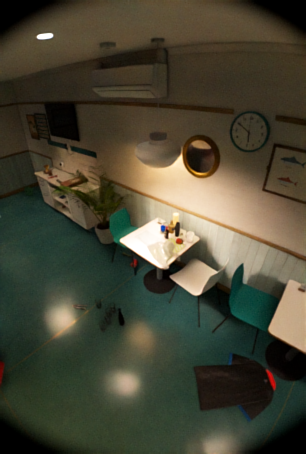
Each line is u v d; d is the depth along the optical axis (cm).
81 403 178.9
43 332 237.3
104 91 241.7
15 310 260.2
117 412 173.8
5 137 477.2
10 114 465.2
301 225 182.9
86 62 260.8
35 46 136.4
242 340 227.8
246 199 208.4
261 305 213.3
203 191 237.9
